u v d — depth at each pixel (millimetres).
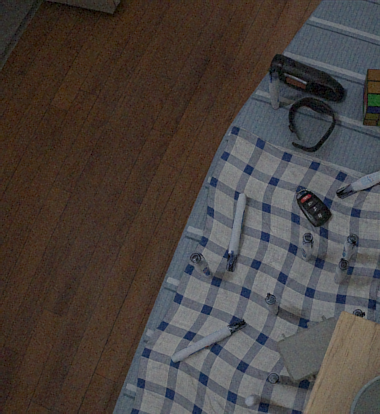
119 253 1844
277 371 888
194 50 2030
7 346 1767
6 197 1895
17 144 1945
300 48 1031
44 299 1806
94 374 1747
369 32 1040
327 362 533
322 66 1021
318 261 932
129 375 889
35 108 1980
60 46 2044
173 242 1853
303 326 906
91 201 1889
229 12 2071
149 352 895
